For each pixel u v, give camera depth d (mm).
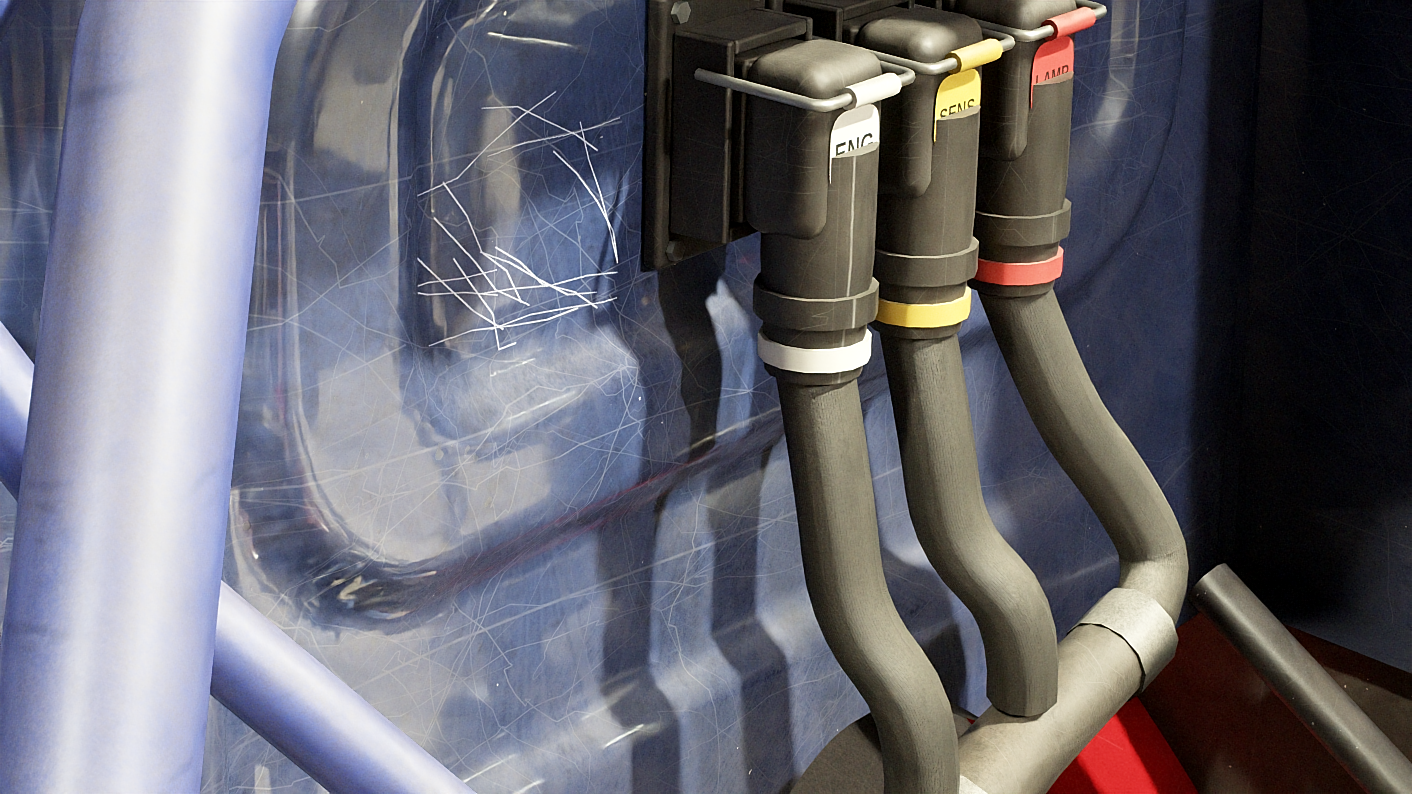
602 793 953
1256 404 1310
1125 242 1147
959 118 929
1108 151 1101
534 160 873
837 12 927
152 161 576
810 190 890
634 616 961
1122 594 1044
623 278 915
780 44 910
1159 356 1185
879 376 1020
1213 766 1370
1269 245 1285
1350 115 1241
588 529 932
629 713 962
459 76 842
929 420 958
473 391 870
